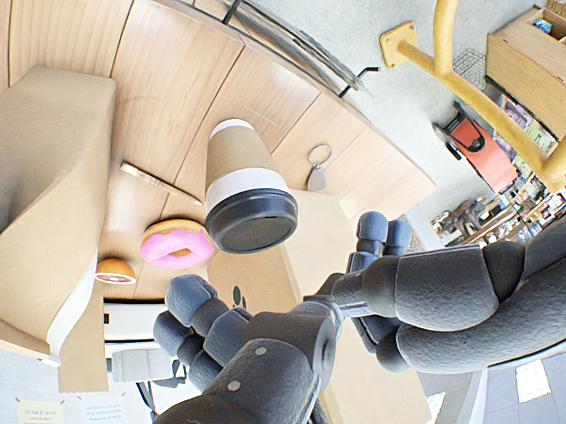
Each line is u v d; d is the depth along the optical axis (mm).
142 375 425
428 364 60
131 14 104
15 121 77
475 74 1269
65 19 87
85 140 95
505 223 3489
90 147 97
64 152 86
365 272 82
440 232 4358
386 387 189
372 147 282
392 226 125
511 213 3107
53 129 90
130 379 402
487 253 52
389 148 293
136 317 451
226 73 161
